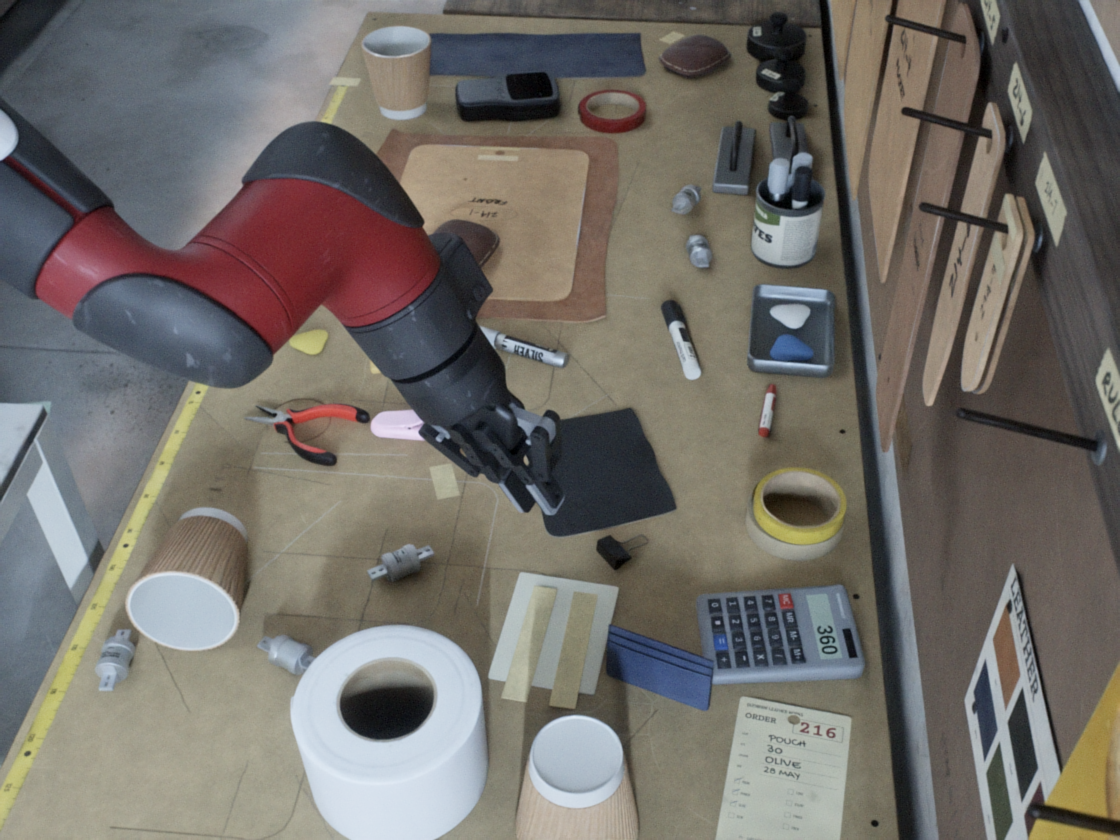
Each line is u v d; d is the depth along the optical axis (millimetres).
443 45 2079
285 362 1497
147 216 3277
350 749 991
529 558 1272
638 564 1266
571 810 967
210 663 1180
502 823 1059
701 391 1455
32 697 2195
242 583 1190
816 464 1367
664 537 1292
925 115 726
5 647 2273
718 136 1868
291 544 1287
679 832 1052
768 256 1619
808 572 1257
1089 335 570
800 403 1439
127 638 1181
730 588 1242
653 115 1914
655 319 1552
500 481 989
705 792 1079
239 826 1059
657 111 1922
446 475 1357
